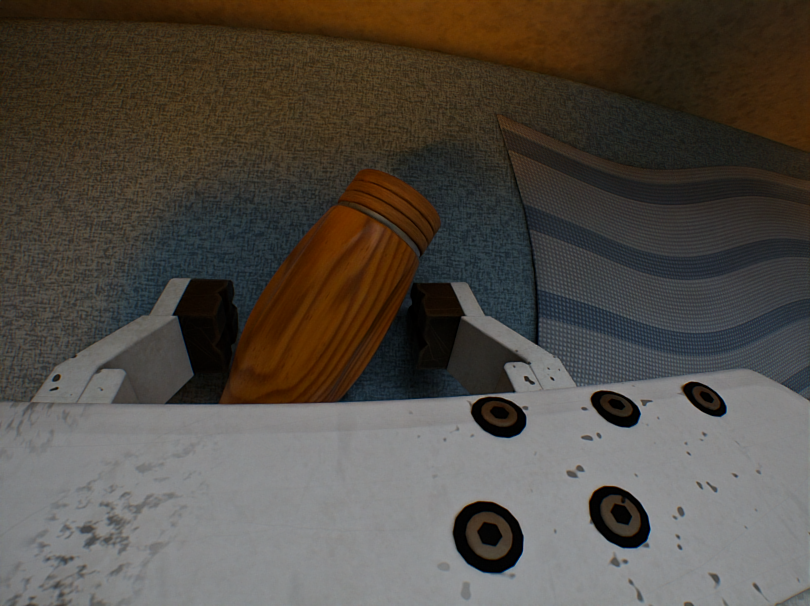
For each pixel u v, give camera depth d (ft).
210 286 0.283
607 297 0.422
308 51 0.409
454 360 0.316
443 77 0.437
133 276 0.332
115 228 0.335
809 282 0.511
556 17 0.585
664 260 0.451
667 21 0.564
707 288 0.460
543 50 0.662
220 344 0.278
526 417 0.182
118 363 0.210
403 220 0.290
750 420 0.195
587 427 0.180
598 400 0.197
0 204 0.314
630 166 0.471
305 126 0.392
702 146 0.511
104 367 0.200
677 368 0.428
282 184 0.376
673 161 0.491
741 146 0.533
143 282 0.333
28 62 0.342
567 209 0.431
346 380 0.289
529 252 0.416
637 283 0.436
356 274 0.273
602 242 0.434
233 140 0.374
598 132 0.470
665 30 0.583
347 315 0.267
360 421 0.169
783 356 0.470
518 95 0.455
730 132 0.535
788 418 0.200
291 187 0.377
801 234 0.525
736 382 0.224
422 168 0.409
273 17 0.597
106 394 0.182
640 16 0.562
